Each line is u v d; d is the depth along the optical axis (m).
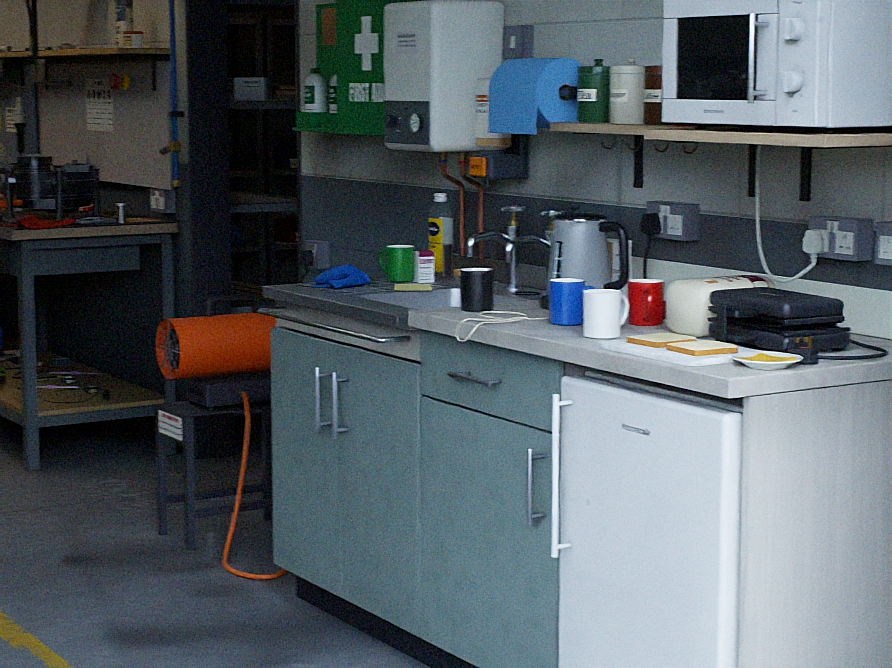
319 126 5.733
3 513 6.060
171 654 4.572
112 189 7.464
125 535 5.765
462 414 4.116
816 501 3.410
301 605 4.996
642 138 4.424
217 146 6.786
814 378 3.370
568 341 3.724
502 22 4.868
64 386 7.221
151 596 5.085
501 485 3.997
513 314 4.152
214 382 5.617
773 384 3.319
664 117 3.738
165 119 6.848
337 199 5.794
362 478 4.549
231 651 4.595
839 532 3.451
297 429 4.843
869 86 3.417
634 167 4.440
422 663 4.498
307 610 4.949
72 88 7.677
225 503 6.198
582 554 3.731
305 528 4.846
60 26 7.847
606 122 4.320
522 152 4.823
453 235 5.208
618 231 4.164
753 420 3.304
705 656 3.411
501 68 4.604
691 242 4.293
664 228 4.307
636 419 3.540
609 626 3.669
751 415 3.300
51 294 8.204
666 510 3.480
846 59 3.379
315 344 4.716
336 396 4.561
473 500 4.103
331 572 4.734
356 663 4.499
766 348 3.624
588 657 3.740
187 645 4.644
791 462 3.365
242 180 10.159
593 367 3.617
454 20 4.787
